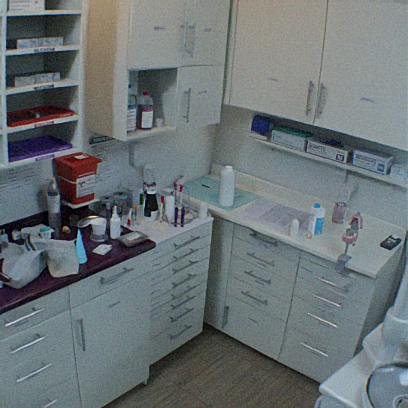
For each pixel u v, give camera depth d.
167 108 2.248
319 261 2.246
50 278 1.698
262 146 2.784
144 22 1.861
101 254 1.903
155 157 2.635
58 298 1.726
